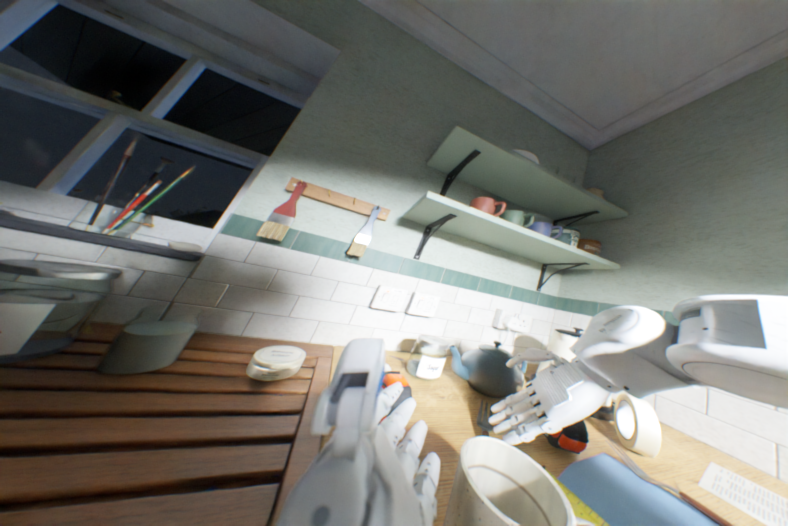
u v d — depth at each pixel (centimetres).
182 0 56.7
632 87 75.5
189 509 15.3
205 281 44.9
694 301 20.0
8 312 23.9
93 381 25.2
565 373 26.4
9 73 48.1
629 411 39.3
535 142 88.1
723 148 59.9
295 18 57.1
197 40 64.1
